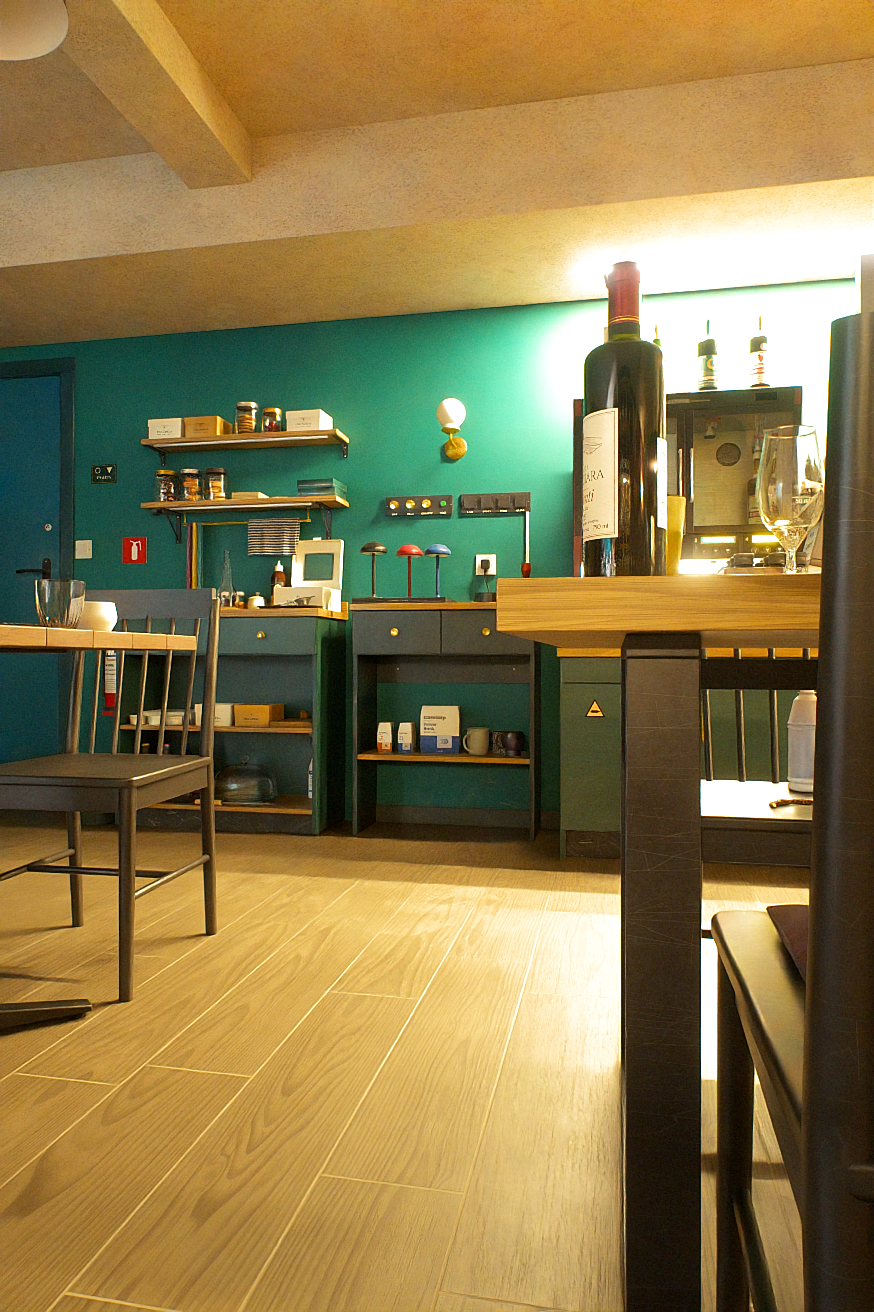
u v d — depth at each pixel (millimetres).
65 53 2701
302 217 3093
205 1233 1064
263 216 3124
